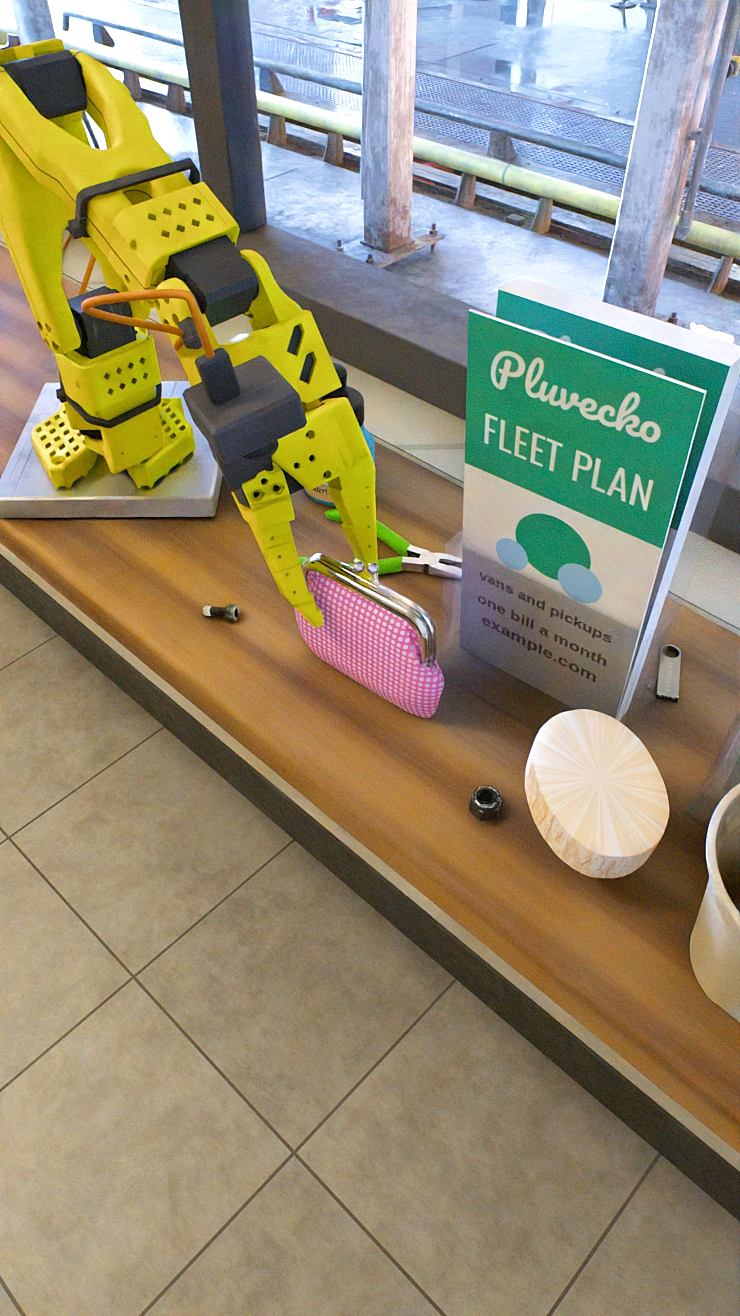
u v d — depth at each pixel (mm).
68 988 1149
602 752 401
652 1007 375
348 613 453
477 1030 1106
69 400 531
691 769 457
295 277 749
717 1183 946
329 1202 980
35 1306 918
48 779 1372
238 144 757
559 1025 1011
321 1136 1026
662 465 337
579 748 402
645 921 402
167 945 1188
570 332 348
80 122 452
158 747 1411
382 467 637
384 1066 1079
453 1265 938
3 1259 946
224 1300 920
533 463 379
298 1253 948
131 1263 943
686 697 490
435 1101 1051
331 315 718
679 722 478
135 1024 1117
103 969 1166
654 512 354
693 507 374
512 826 437
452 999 1133
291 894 1237
